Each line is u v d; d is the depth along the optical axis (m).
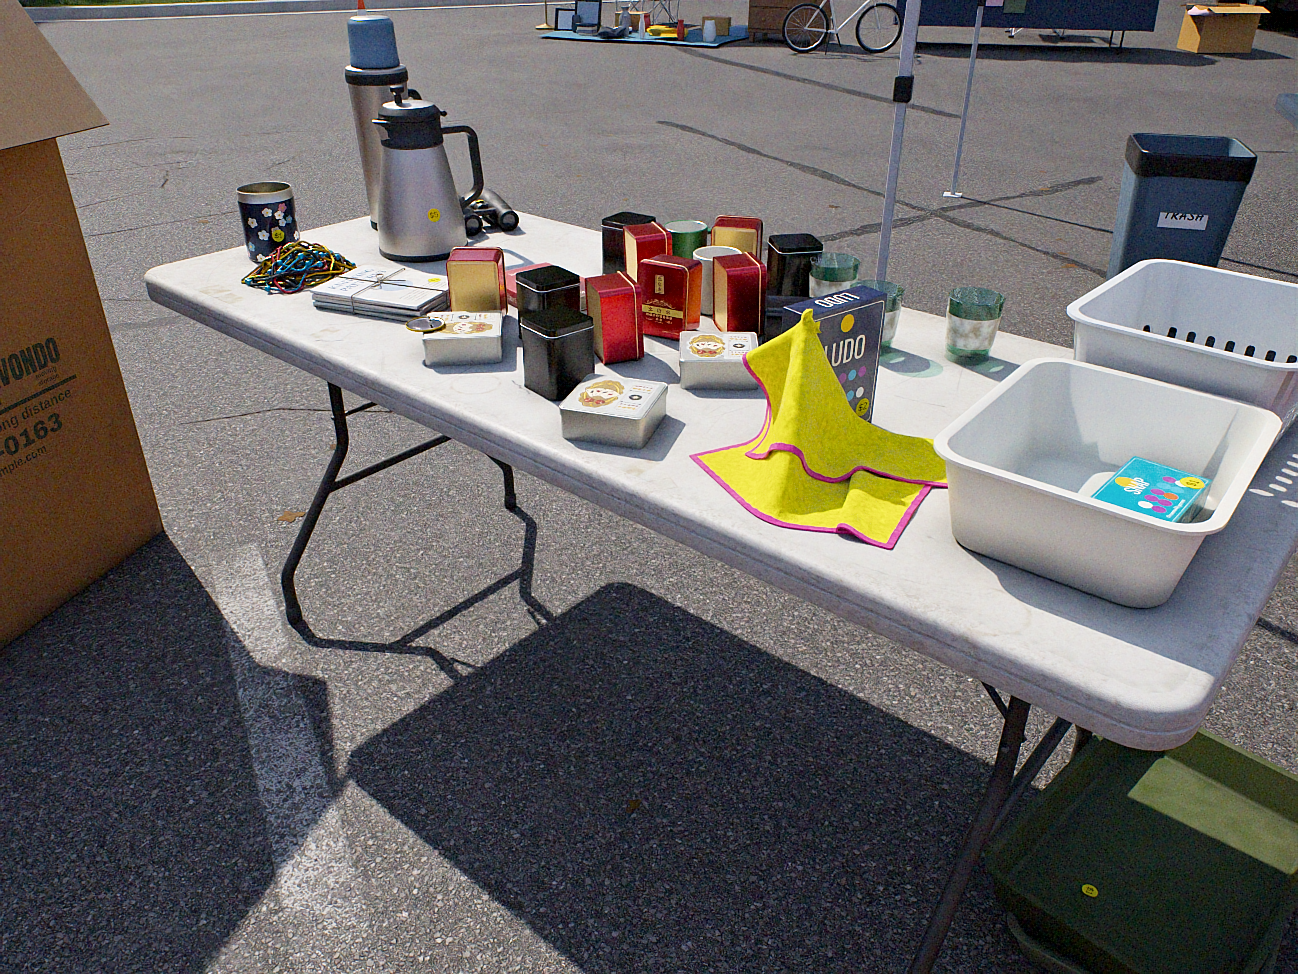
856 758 1.801
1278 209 5.131
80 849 1.623
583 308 1.672
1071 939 1.376
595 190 5.451
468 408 1.342
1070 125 7.135
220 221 4.894
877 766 1.784
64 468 2.139
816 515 1.102
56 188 2.016
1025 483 0.942
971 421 1.061
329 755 1.805
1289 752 1.816
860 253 4.458
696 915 1.519
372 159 2.005
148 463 2.755
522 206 5.153
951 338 1.466
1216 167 3.314
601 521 2.498
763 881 1.572
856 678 1.989
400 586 2.256
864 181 5.645
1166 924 1.434
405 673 1.999
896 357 1.498
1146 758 1.715
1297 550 2.391
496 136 6.747
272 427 2.948
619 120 7.270
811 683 1.976
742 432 1.282
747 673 2.001
